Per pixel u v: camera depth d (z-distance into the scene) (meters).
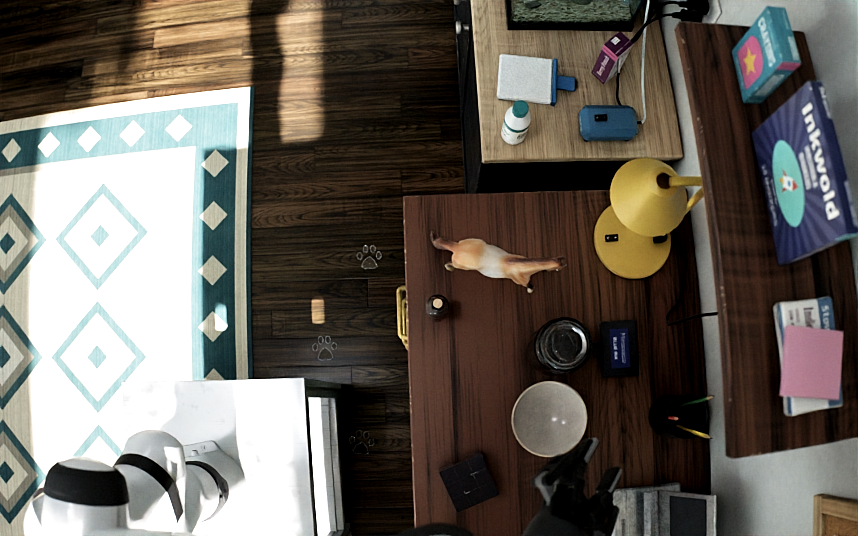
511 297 1.228
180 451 1.003
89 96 2.133
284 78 2.133
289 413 1.347
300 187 2.056
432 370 1.202
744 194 0.726
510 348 1.209
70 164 2.078
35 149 2.093
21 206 2.050
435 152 2.076
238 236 2.022
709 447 1.174
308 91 2.122
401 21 2.172
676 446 1.169
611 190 0.966
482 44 1.321
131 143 2.090
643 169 0.935
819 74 0.755
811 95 0.594
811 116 0.600
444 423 1.183
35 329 1.964
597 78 1.299
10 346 1.952
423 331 1.217
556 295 1.228
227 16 2.186
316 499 1.721
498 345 1.211
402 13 2.179
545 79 1.287
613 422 1.180
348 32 2.165
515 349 1.209
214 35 2.171
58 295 1.987
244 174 2.063
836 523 0.700
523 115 1.162
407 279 1.236
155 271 2.002
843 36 0.686
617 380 1.196
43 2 2.226
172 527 0.958
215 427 1.340
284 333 1.966
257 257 2.013
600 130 1.234
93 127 2.105
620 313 1.220
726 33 0.769
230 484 1.251
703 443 1.169
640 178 0.925
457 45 2.000
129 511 0.833
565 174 1.401
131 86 2.137
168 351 1.951
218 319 1.971
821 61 0.746
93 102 2.128
